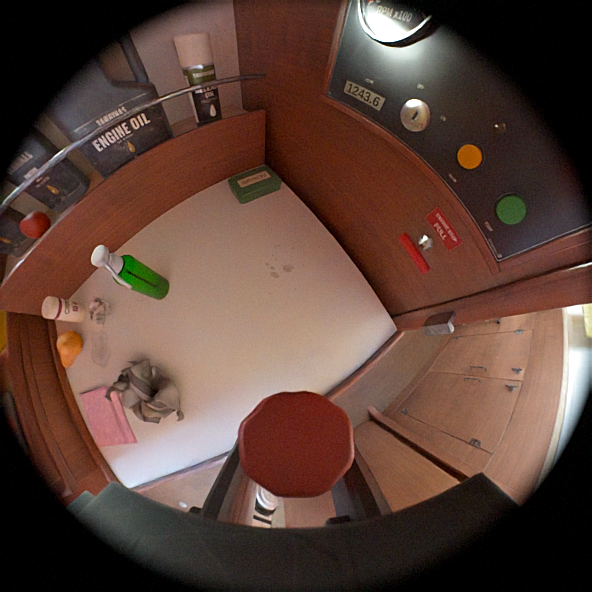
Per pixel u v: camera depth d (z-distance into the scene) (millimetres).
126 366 252
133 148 176
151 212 308
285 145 331
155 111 149
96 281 278
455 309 200
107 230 242
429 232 196
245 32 120
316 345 315
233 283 324
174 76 159
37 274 143
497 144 51
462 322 194
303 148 297
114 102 93
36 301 163
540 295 74
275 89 210
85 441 159
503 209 72
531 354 394
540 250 57
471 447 357
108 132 121
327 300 337
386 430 868
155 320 287
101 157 143
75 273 230
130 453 196
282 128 293
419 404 869
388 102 97
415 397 960
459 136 72
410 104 82
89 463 142
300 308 328
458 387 711
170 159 233
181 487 723
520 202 57
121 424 209
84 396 199
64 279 210
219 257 332
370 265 364
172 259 319
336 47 75
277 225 363
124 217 258
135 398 214
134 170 195
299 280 340
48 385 154
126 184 205
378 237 297
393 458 574
